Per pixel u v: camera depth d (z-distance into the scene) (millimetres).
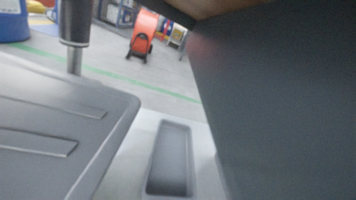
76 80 303
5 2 727
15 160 152
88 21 520
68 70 590
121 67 1234
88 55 1146
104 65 1125
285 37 58
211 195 404
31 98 220
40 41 999
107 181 318
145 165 391
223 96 89
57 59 907
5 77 234
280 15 67
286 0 67
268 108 53
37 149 167
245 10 107
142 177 360
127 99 330
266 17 77
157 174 382
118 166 356
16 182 138
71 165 171
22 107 204
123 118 270
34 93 230
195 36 308
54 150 174
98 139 215
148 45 1393
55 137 190
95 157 188
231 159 61
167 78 1516
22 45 867
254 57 74
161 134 518
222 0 122
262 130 52
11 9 764
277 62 57
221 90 95
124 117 274
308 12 52
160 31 4679
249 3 99
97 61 1129
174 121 581
